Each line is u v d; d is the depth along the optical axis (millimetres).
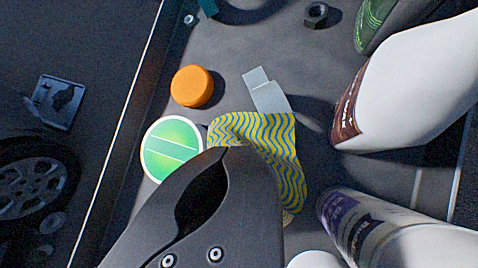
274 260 58
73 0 1864
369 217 127
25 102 1182
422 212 226
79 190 1445
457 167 199
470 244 74
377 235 106
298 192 180
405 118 133
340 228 154
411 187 245
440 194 209
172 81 351
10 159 1059
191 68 341
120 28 1621
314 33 315
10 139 1112
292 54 319
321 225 266
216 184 120
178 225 78
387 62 138
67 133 1585
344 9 308
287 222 254
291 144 244
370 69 161
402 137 145
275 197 80
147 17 1554
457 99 113
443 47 103
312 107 296
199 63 368
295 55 318
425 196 228
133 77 1485
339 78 292
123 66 1536
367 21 241
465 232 85
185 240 68
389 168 255
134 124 364
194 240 68
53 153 1238
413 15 203
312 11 314
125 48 1564
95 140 1486
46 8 1961
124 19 1626
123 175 369
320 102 294
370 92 149
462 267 65
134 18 1594
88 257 341
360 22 263
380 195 253
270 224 69
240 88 335
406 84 122
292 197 175
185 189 93
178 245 67
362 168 264
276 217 71
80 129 1551
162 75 388
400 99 128
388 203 146
